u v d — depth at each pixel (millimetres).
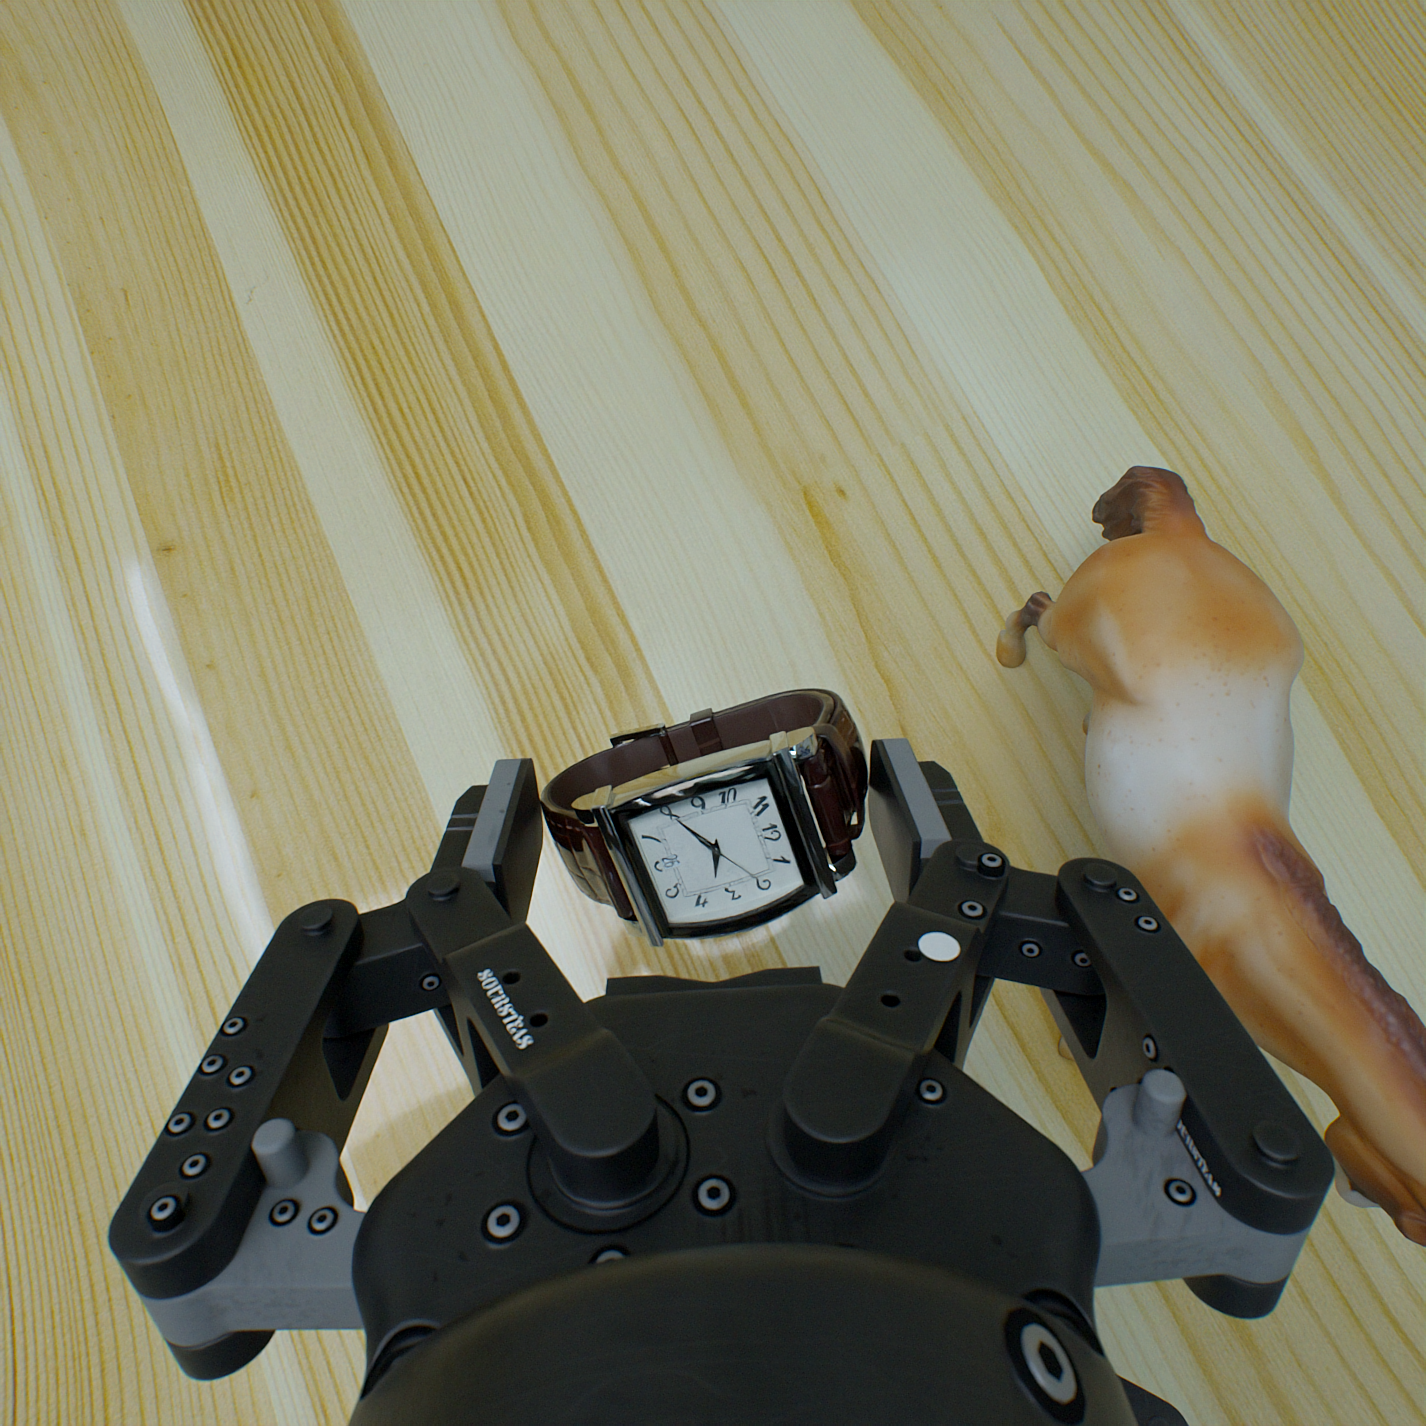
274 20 457
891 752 184
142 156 438
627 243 419
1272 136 425
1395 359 395
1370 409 390
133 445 400
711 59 443
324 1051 149
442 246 421
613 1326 69
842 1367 66
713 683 367
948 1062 121
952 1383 67
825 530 382
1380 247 409
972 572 376
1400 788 350
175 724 369
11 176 437
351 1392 310
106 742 368
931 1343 69
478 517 388
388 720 367
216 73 449
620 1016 128
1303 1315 309
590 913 347
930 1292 72
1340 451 385
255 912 350
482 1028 122
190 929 349
